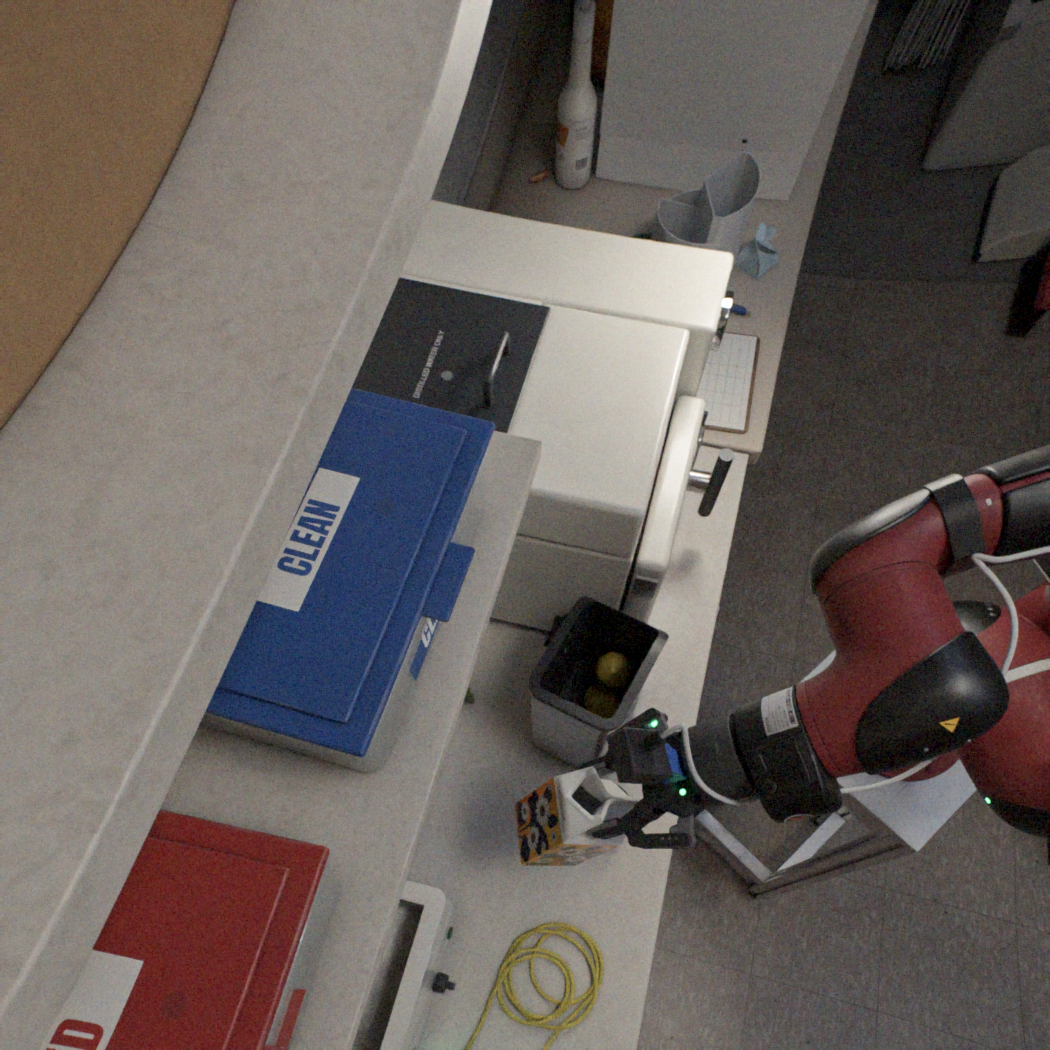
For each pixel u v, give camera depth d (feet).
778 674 6.717
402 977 2.507
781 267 4.439
